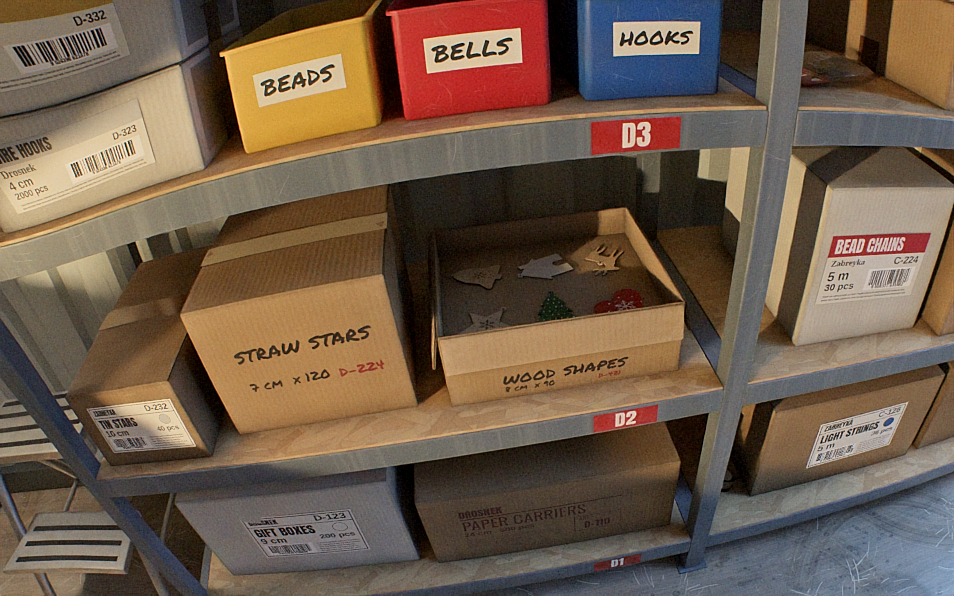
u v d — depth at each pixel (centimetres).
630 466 98.1
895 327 91.2
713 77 57.7
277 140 52.0
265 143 51.8
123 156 46.2
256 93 48.2
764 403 103.7
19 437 81.1
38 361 104.1
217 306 63.7
